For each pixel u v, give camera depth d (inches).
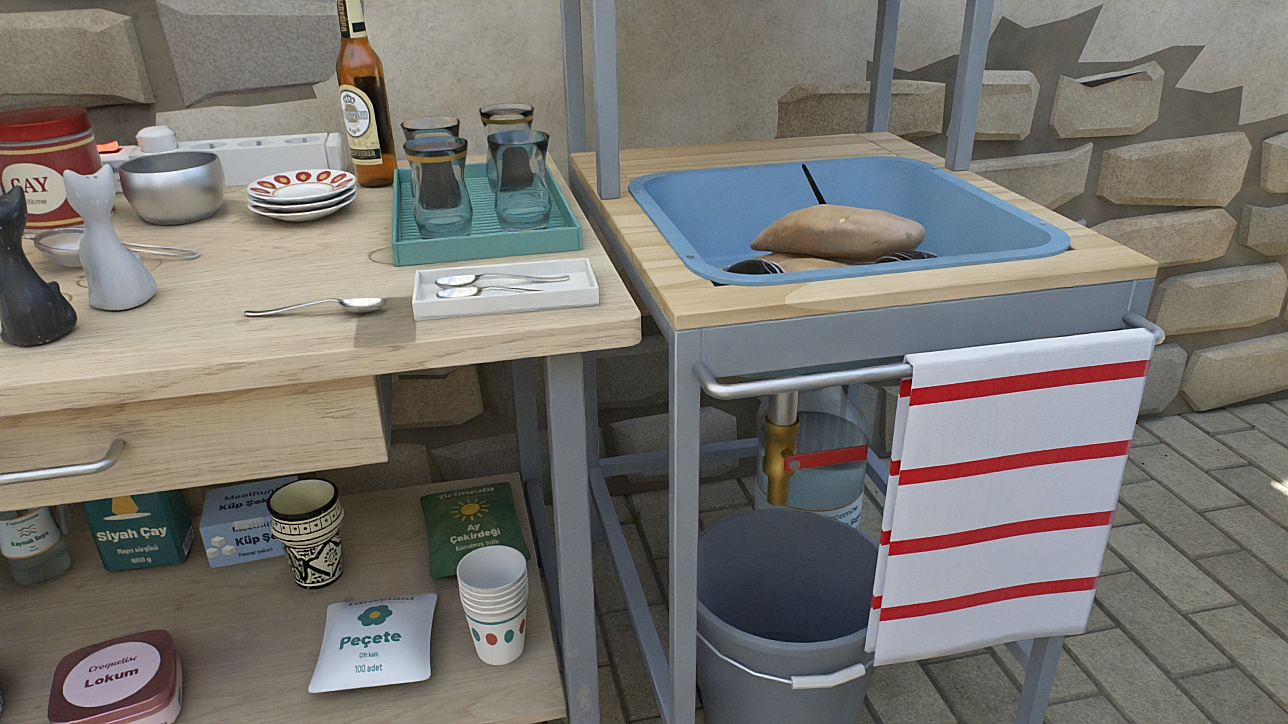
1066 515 33.44
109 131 45.58
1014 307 31.53
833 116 53.22
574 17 43.95
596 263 32.72
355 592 43.73
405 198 39.16
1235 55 57.58
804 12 50.36
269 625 41.82
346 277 31.83
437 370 54.48
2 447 26.95
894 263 31.90
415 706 37.52
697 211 43.08
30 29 42.44
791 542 46.26
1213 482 62.97
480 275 30.19
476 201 38.74
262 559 46.00
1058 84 56.42
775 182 43.47
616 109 37.92
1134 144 59.50
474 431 57.83
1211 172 61.03
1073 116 57.04
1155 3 54.96
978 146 57.07
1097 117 57.47
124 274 29.05
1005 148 57.56
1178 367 67.76
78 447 27.46
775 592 47.36
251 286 31.21
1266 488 62.22
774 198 43.72
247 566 45.54
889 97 49.33
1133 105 57.62
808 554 46.20
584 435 31.28
